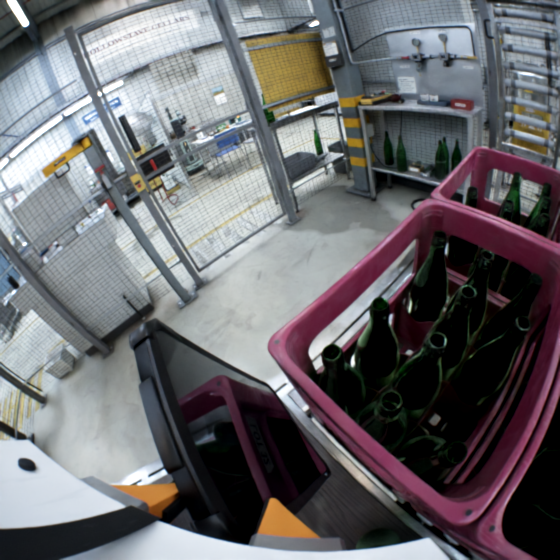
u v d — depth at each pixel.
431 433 0.371
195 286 2.058
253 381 0.244
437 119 1.574
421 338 0.496
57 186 1.192
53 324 1.452
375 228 1.960
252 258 2.141
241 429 0.134
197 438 0.090
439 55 1.086
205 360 0.172
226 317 1.709
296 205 2.462
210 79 5.198
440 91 1.329
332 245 1.960
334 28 1.397
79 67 0.870
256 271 1.994
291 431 0.216
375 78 1.733
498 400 0.246
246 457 0.110
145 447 1.064
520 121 0.839
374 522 0.278
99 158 1.166
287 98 1.854
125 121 1.190
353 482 0.361
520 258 0.282
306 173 2.415
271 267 1.977
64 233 1.351
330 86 2.026
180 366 0.130
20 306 1.225
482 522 0.072
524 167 0.423
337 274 1.710
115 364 1.627
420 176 1.709
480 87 1.049
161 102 4.817
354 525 0.285
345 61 1.580
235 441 0.115
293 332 0.298
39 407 1.388
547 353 0.157
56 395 1.478
